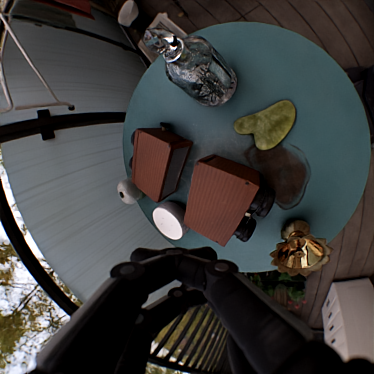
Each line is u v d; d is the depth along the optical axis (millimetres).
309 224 147
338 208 110
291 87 95
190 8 385
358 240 427
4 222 117
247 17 308
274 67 93
